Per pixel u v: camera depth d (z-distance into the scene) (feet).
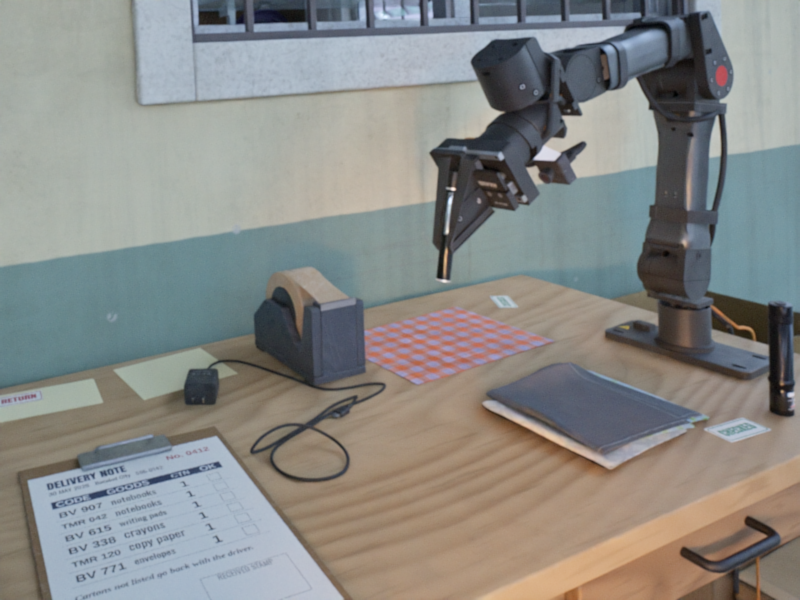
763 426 2.577
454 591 1.867
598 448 2.403
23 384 3.305
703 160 3.138
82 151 3.497
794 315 4.383
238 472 2.457
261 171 3.893
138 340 3.638
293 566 1.978
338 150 4.086
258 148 3.881
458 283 4.465
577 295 4.083
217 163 3.787
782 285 5.822
